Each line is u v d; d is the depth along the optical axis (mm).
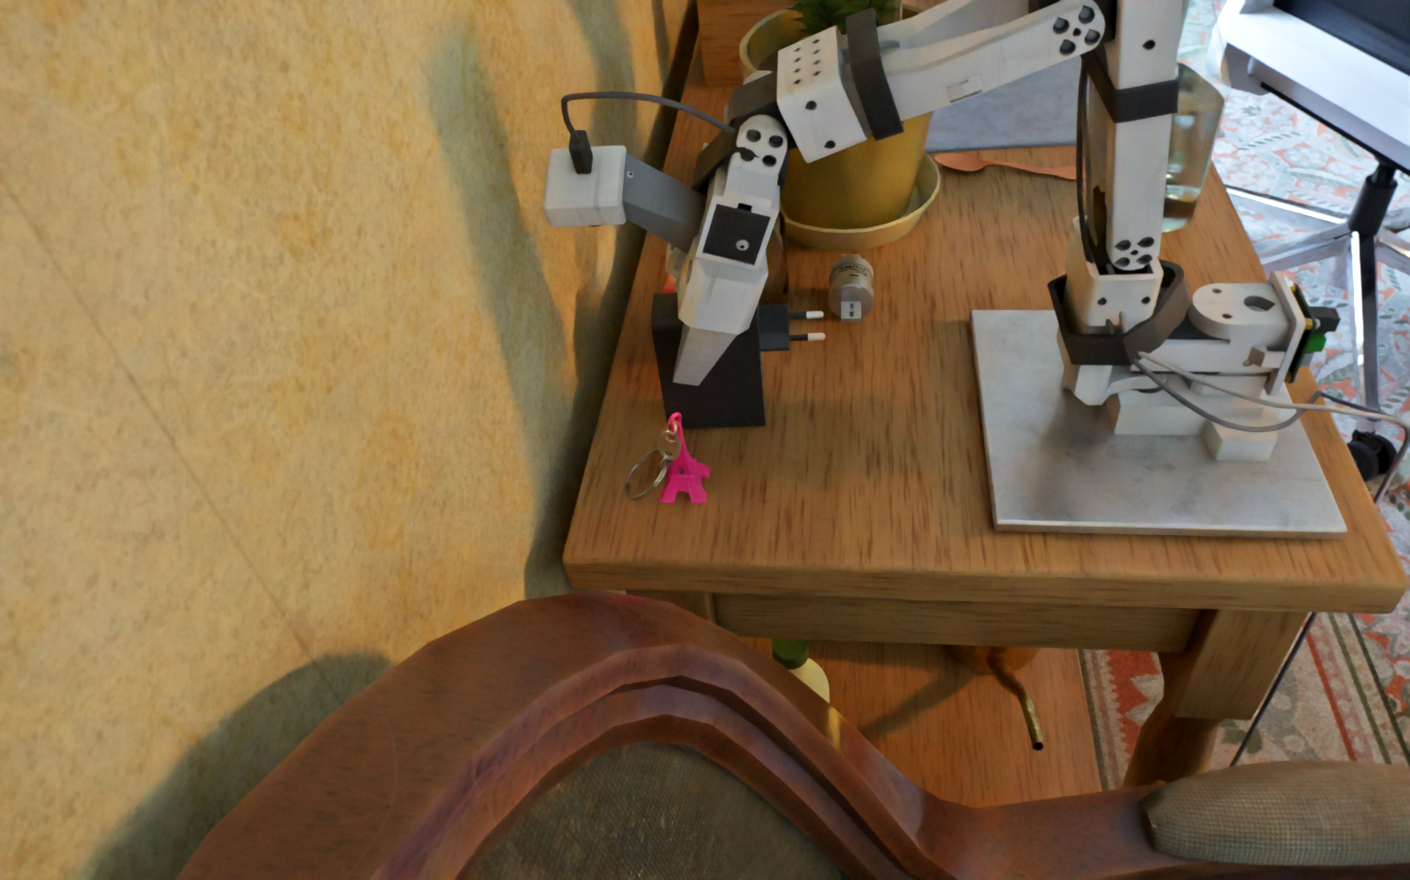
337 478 344
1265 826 516
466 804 250
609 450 591
